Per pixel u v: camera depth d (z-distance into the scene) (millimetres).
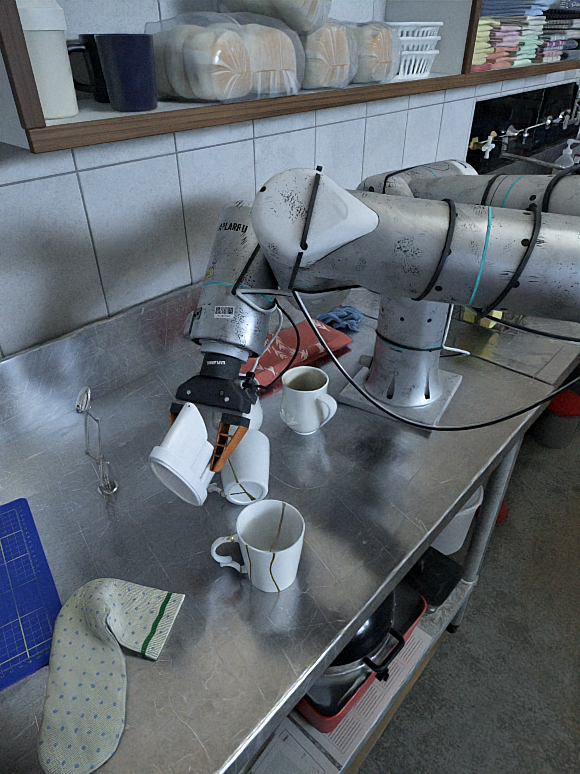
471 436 956
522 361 1178
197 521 795
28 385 940
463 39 1212
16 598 687
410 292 551
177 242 1105
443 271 518
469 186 683
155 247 1069
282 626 655
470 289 523
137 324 1066
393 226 519
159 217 1049
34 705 580
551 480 2107
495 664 1501
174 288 1146
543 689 1444
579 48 1779
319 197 525
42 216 880
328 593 693
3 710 576
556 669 1489
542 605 1653
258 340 666
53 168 863
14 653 627
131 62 678
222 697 586
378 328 984
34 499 835
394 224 519
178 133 1009
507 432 965
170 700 584
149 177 999
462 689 1445
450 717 1387
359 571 720
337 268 545
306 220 518
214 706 578
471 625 1600
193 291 1144
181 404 679
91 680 594
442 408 997
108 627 655
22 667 613
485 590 1698
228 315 644
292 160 1264
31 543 761
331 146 1348
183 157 1038
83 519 800
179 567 728
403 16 1281
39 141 609
